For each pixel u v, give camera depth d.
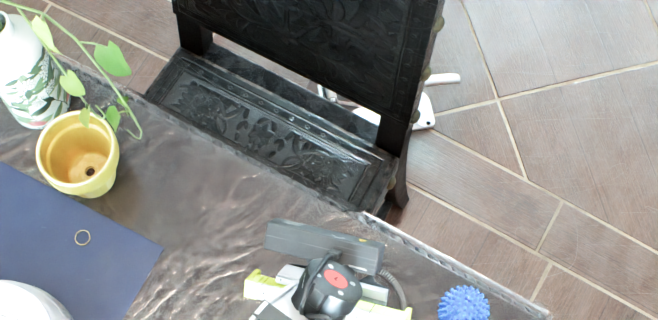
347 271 1.046
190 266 1.324
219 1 1.533
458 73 2.215
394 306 1.308
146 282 1.321
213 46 1.733
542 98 2.198
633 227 2.130
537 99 2.198
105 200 1.347
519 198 2.148
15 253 1.331
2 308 1.233
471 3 2.254
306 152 1.674
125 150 1.362
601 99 2.197
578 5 2.250
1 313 1.231
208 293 1.316
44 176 1.261
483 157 2.171
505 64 2.218
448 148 2.175
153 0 2.269
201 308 1.312
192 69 1.717
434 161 2.169
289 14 1.463
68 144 1.320
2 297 1.237
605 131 2.179
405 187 1.973
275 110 1.695
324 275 1.020
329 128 1.690
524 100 2.198
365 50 1.446
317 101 1.707
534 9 2.249
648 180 2.153
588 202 2.144
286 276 1.155
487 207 2.144
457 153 2.172
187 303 1.313
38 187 1.351
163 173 1.354
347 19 1.399
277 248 1.085
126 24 2.256
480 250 2.124
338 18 1.408
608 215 2.137
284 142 1.678
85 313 1.311
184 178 1.351
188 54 1.726
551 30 2.236
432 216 2.142
